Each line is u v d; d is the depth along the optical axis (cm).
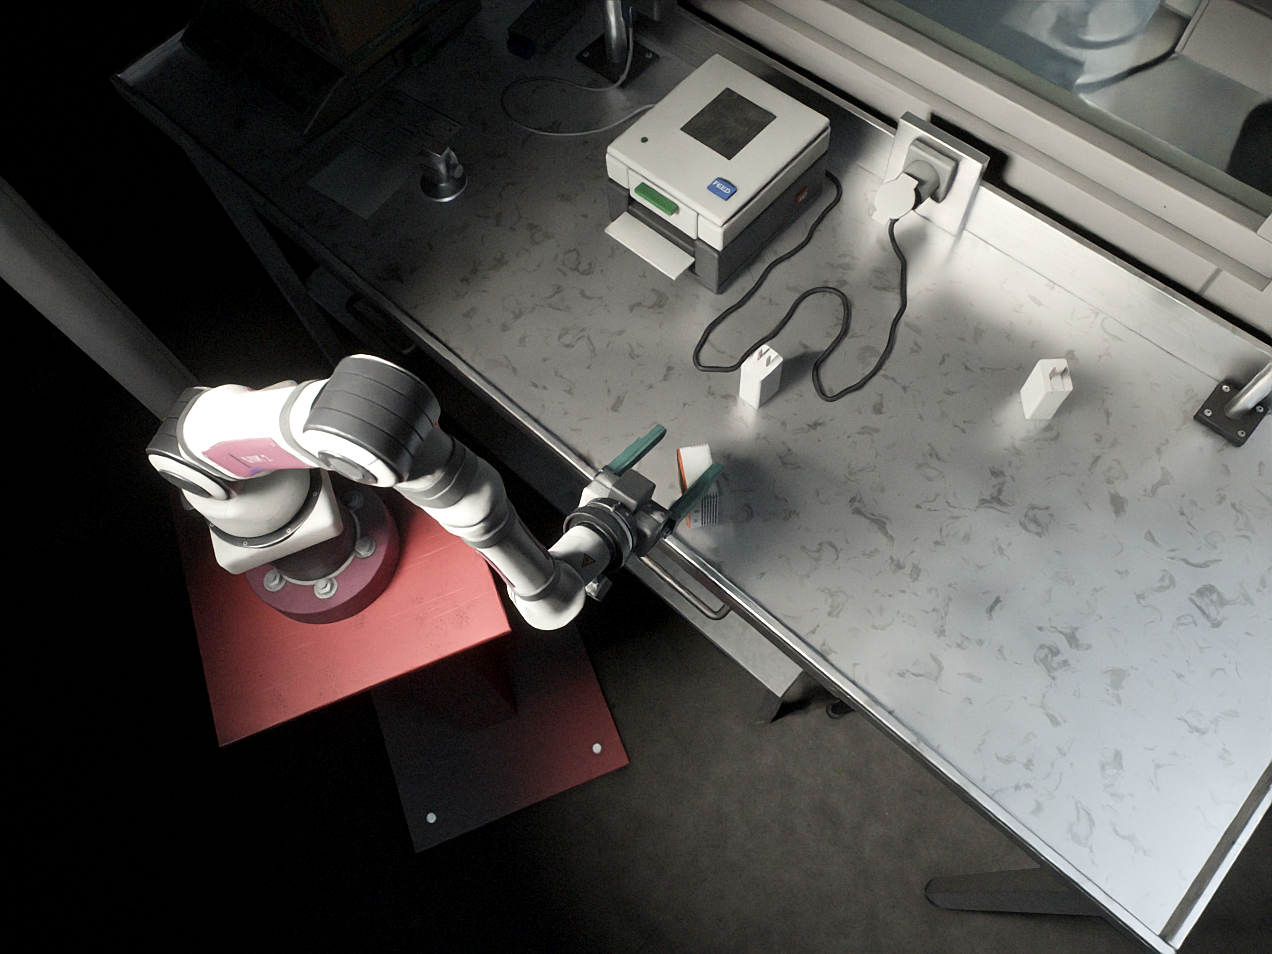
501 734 185.9
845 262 120.0
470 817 179.7
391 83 139.4
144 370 81.5
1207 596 98.9
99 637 202.0
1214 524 102.1
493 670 174.6
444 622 103.5
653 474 109.5
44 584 208.2
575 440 112.1
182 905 178.0
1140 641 97.4
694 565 103.4
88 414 226.2
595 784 181.9
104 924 177.5
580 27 141.4
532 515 206.6
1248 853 168.4
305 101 132.1
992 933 166.2
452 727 187.2
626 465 94.1
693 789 180.2
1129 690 95.5
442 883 176.4
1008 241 116.9
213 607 106.2
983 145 115.4
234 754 189.3
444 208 128.5
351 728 189.8
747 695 186.9
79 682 198.0
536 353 117.6
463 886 175.9
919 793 176.9
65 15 288.8
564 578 79.5
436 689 151.8
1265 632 96.9
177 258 244.5
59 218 253.5
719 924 170.1
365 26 123.6
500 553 69.7
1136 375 110.3
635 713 187.0
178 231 248.4
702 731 184.6
